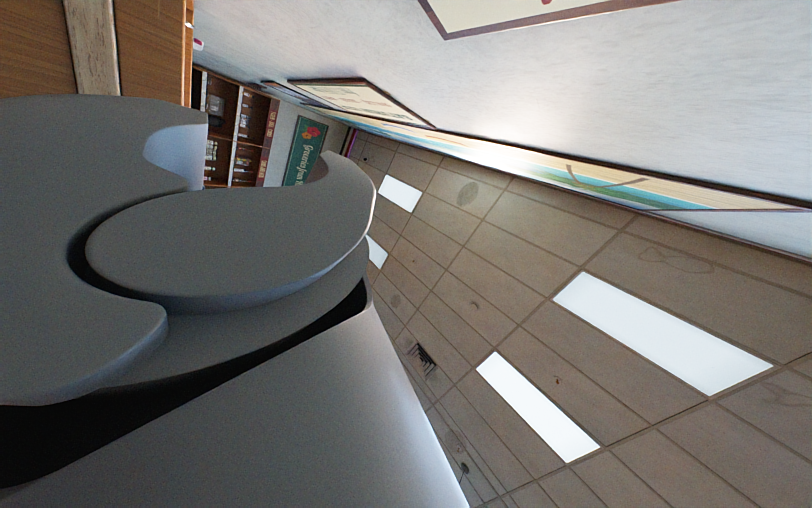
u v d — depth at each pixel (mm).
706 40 175
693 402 1308
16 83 228
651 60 213
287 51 624
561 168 865
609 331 1572
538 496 1853
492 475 2131
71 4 222
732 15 152
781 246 901
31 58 226
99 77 257
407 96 647
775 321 1134
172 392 50
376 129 2301
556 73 286
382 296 3443
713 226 998
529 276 1964
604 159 579
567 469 1721
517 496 1966
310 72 784
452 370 2493
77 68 244
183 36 283
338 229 58
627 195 942
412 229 3027
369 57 455
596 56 233
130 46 261
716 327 1260
